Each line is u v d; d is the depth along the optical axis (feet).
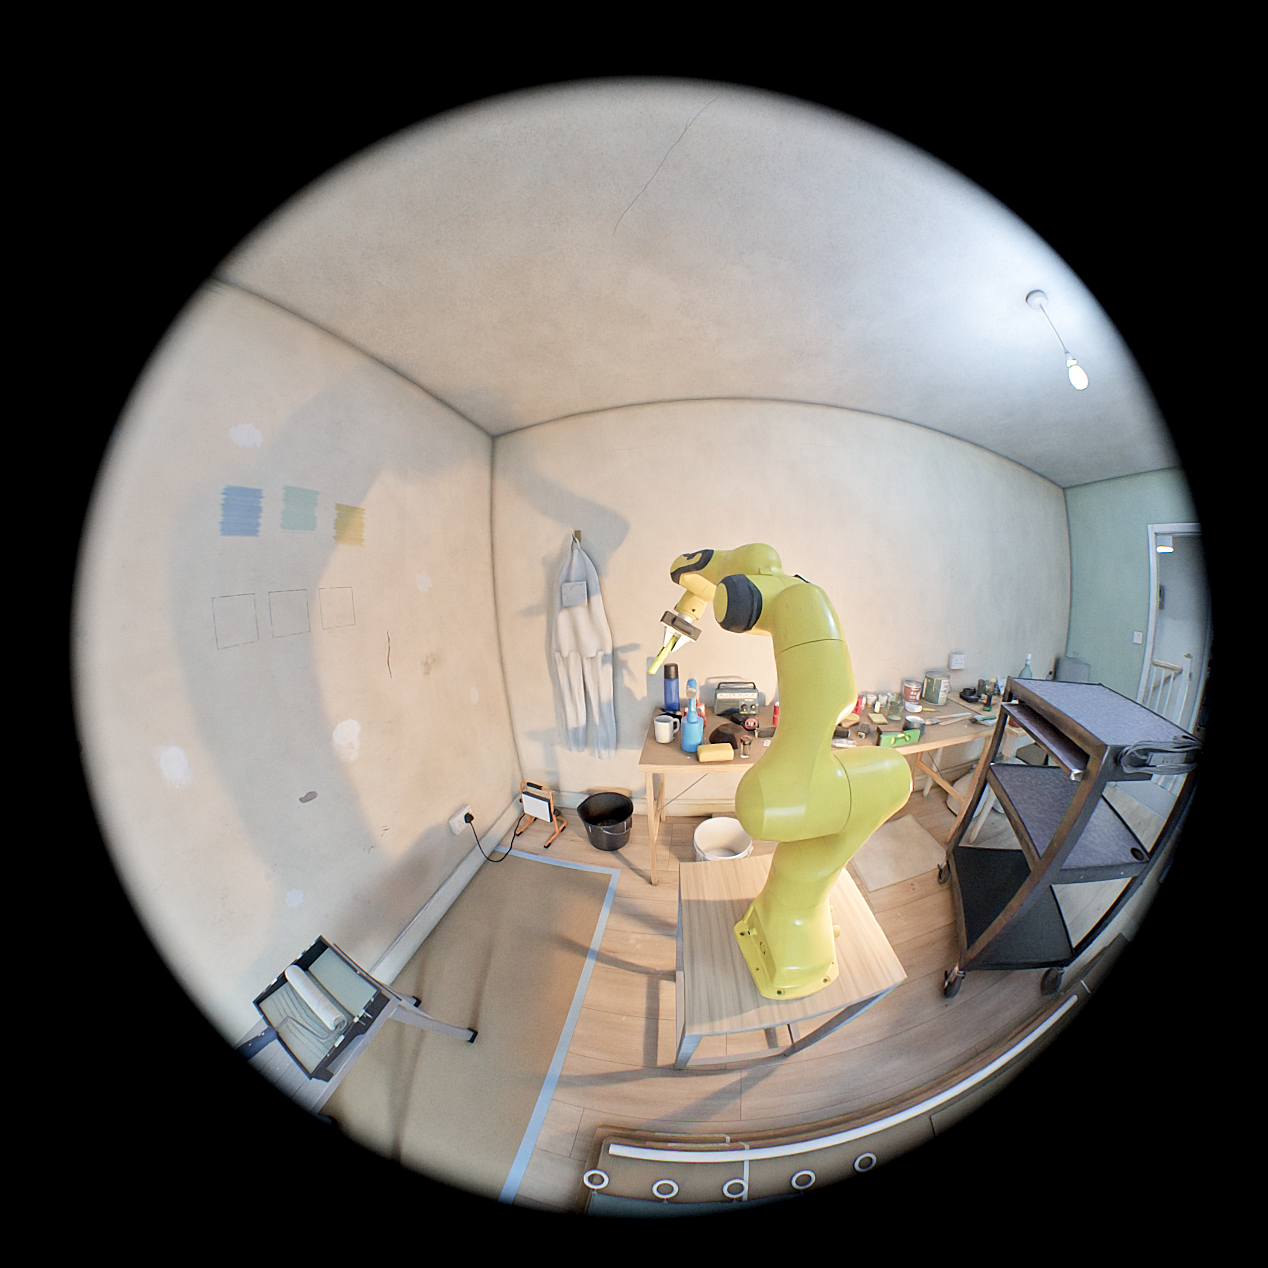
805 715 1.047
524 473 4.825
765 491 4.301
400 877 2.447
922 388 2.409
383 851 2.344
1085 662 2.348
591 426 4.494
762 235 0.950
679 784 5.460
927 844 3.155
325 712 2.018
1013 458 2.744
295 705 1.672
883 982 0.619
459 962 2.151
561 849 4.656
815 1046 1.003
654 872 3.782
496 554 5.186
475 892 3.427
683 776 5.414
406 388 2.464
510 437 4.724
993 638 3.836
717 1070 1.014
